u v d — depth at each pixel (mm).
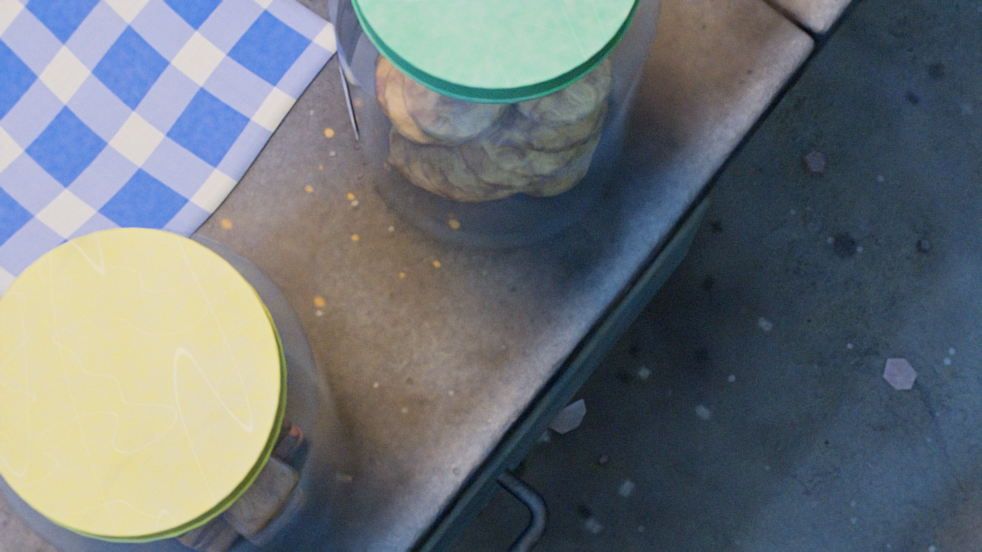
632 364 1710
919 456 1690
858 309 1724
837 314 1723
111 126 861
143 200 852
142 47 871
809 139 1764
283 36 872
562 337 839
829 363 1711
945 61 1785
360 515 818
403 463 825
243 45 871
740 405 1701
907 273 1733
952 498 1681
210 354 631
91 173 856
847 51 1786
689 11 877
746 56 872
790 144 1763
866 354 1713
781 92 876
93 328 633
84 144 859
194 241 642
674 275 1731
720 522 1675
